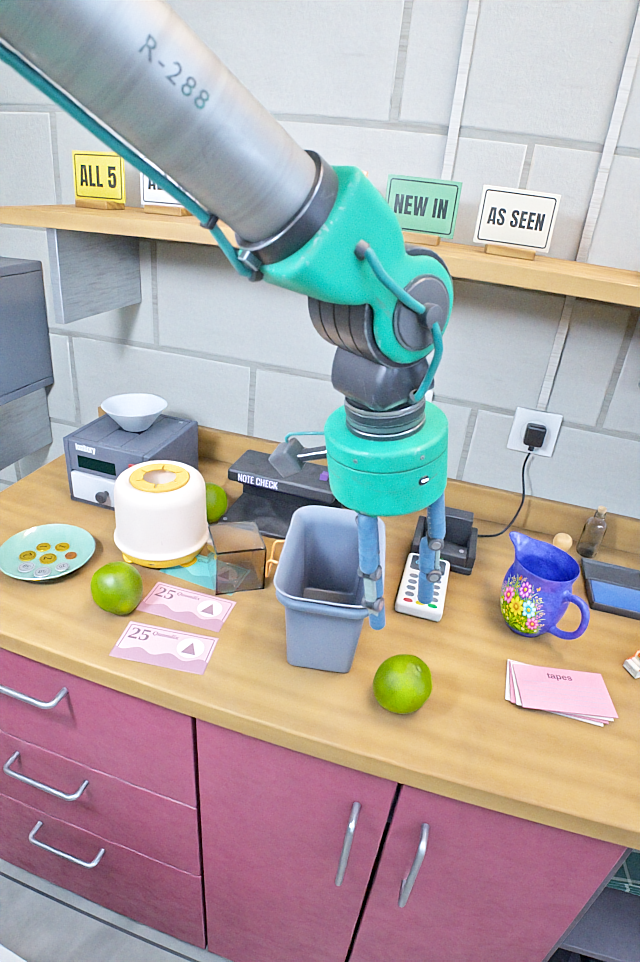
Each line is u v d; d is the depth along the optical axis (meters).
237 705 0.667
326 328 0.390
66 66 0.216
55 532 0.916
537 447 1.005
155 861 0.934
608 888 0.876
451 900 0.736
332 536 0.831
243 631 0.779
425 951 0.820
